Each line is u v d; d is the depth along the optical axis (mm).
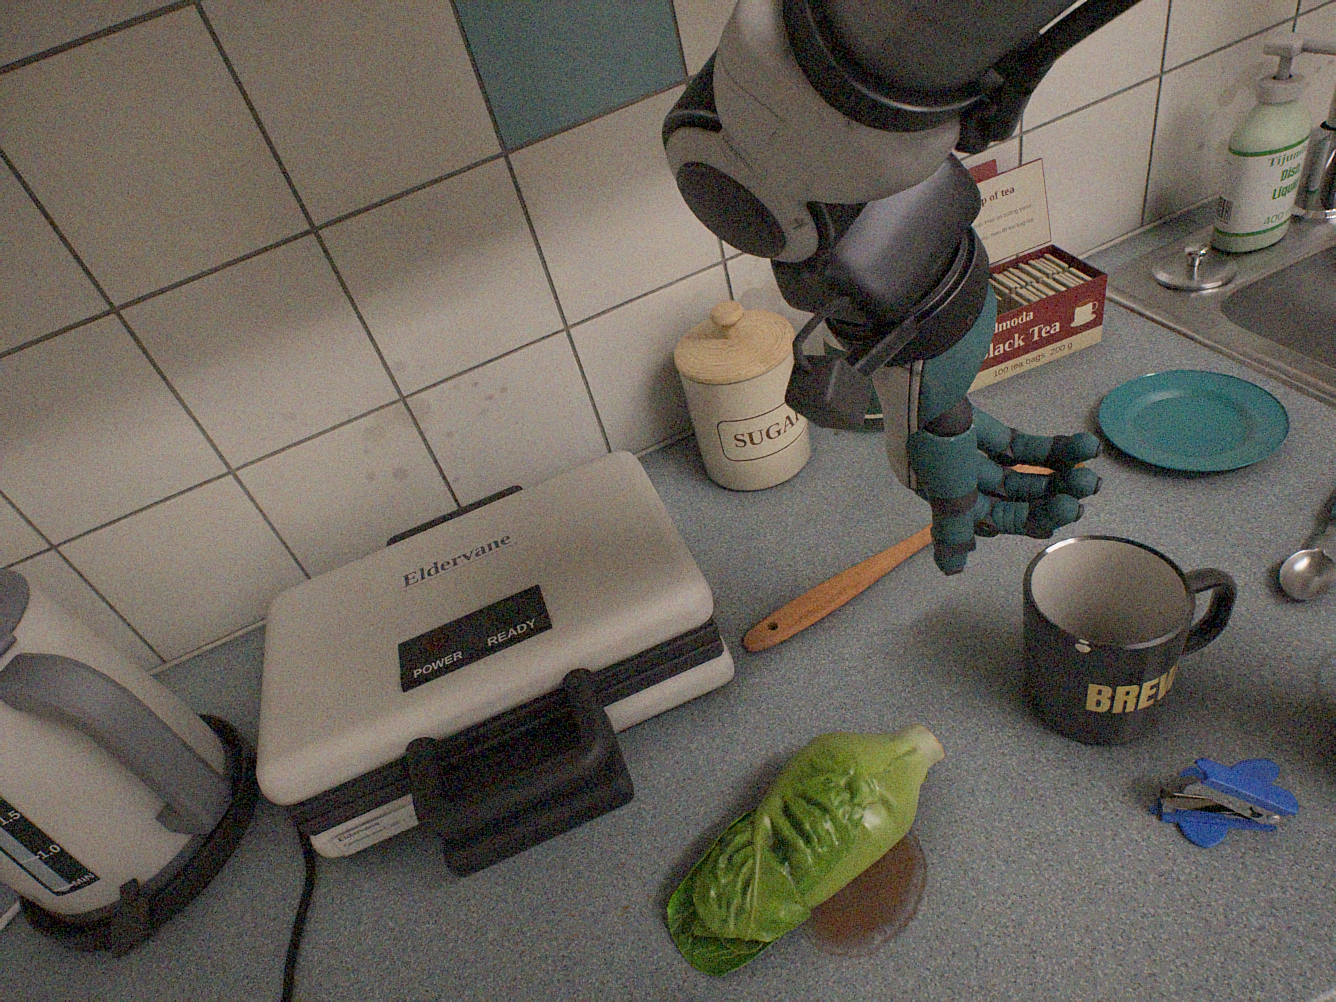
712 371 669
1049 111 767
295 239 615
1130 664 436
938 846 474
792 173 247
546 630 522
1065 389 728
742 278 754
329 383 681
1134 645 428
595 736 480
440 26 572
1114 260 852
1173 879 431
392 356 685
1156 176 849
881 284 296
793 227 274
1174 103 808
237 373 652
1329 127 791
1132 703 459
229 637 774
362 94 578
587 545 572
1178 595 456
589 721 487
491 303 689
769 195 264
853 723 545
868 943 446
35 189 545
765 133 238
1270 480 600
